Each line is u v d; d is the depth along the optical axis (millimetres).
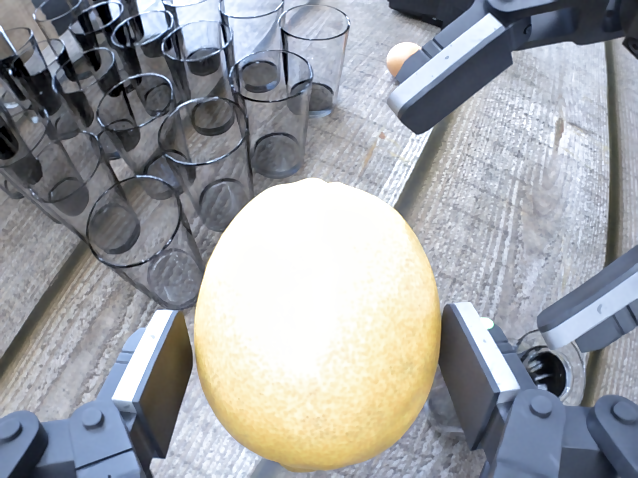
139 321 302
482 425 79
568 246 345
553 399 68
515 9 80
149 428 77
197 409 272
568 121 431
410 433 268
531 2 77
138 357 86
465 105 429
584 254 341
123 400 73
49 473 60
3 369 271
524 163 392
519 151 399
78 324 297
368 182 371
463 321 97
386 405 89
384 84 439
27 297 304
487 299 319
